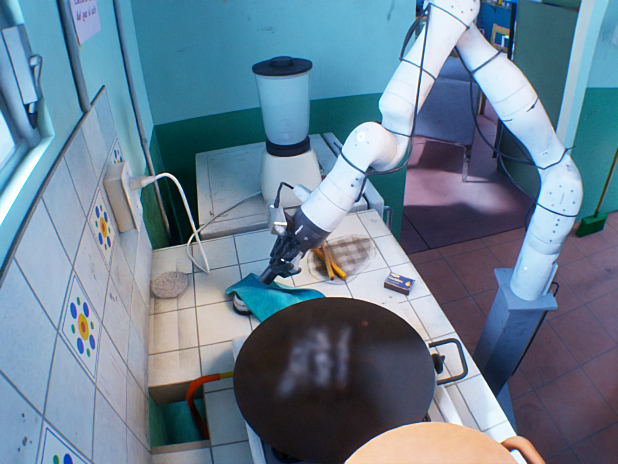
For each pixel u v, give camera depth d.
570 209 0.696
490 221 2.392
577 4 1.859
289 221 0.744
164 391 0.710
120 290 0.663
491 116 3.743
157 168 1.345
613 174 2.172
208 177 1.266
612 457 1.167
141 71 1.253
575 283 1.908
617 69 1.689
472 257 2.147
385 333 0.639
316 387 0.569
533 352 1.610
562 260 2.061
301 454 0.485
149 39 1.212
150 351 0.759
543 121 0.677
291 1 1.249
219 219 1.082
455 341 0.594
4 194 0.364
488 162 2.986
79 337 0.441
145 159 1.155
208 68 1.326
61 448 0.314
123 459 0.458
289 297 0.822
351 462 0.307
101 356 0.500
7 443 0.238
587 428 1.267
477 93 2.350
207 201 1.156
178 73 1.310
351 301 0.698
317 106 1.504
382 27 1.369
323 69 1.424
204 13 1.208
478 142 3.269
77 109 0.584
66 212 0.477
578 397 1.383
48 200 0.423
